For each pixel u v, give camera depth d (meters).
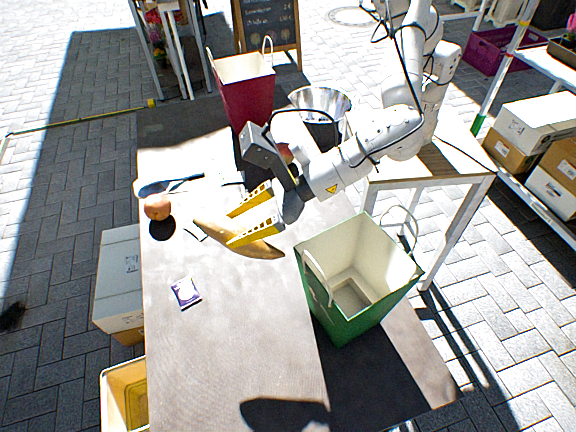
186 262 0.922
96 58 3.539
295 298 0.847
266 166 0.517
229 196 1.079
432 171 1.088
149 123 1.350
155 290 0.868
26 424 1.371
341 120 2.295
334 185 0.566
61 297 1.746
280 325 0.802
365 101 2.884
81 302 1.724
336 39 3.701
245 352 0.763
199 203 1.062
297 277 0.885
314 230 0.984
